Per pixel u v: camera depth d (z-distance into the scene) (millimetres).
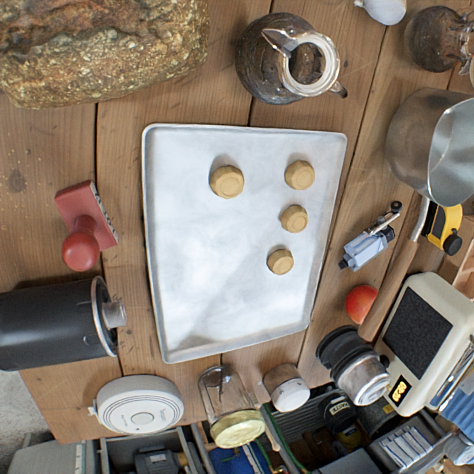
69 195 213
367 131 384
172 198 282
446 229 483
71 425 302
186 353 359
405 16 344
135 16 155
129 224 271
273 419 1453
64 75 145
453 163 461
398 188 460
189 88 256
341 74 332
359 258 431
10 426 890
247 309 390
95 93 168
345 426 1748
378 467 1440
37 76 136
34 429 959
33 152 198
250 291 381
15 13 108
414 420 1695
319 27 296
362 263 439
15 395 863
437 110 339
